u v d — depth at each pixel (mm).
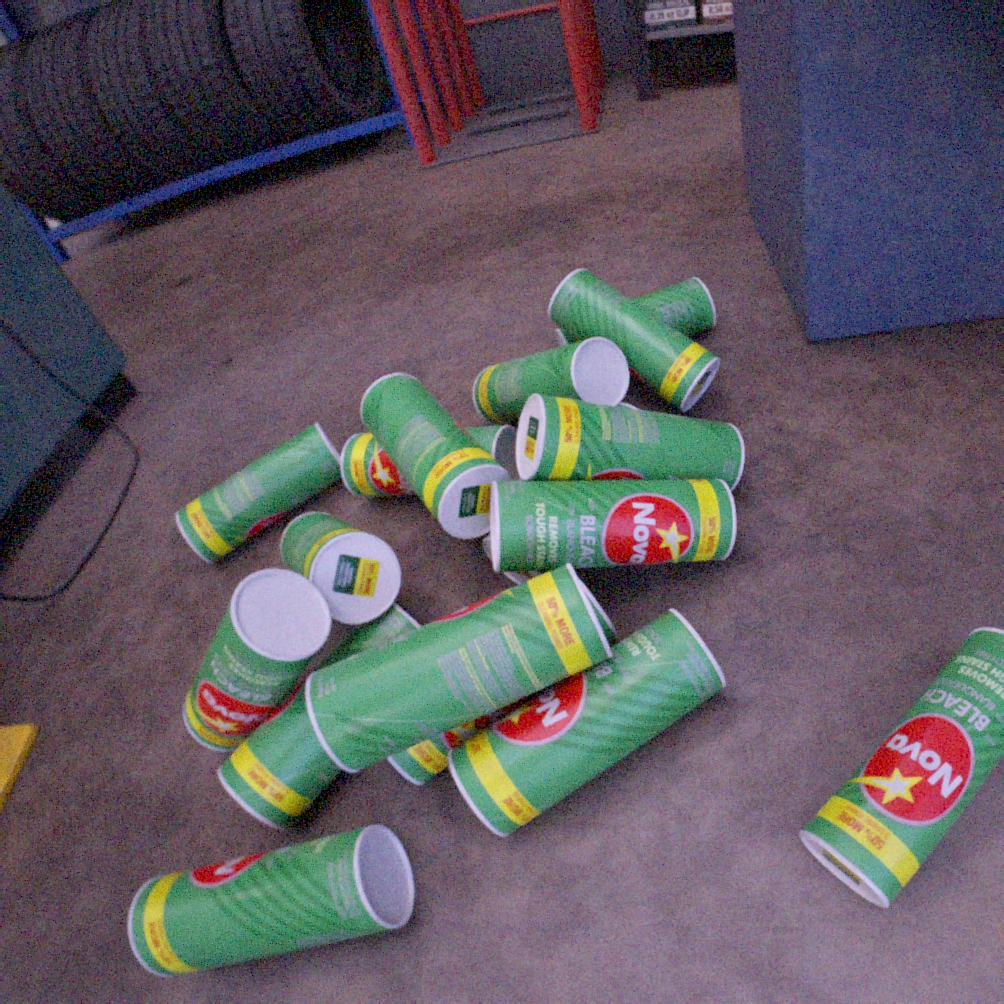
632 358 614
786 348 734
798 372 700
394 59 1231
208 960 250
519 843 358
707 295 723
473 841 357
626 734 370
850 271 674
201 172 1453
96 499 599
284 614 334
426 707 314
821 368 704
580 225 1038
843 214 624
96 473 637
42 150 1159
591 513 431
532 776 340
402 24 1304
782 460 603
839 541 532
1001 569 504
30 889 285
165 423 708
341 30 1659
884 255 669
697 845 361
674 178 1180
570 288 609
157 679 427
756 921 327
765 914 330
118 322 994
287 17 1199
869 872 295
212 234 1321
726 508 484
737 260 902
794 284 737
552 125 1575
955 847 353
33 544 544
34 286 572
